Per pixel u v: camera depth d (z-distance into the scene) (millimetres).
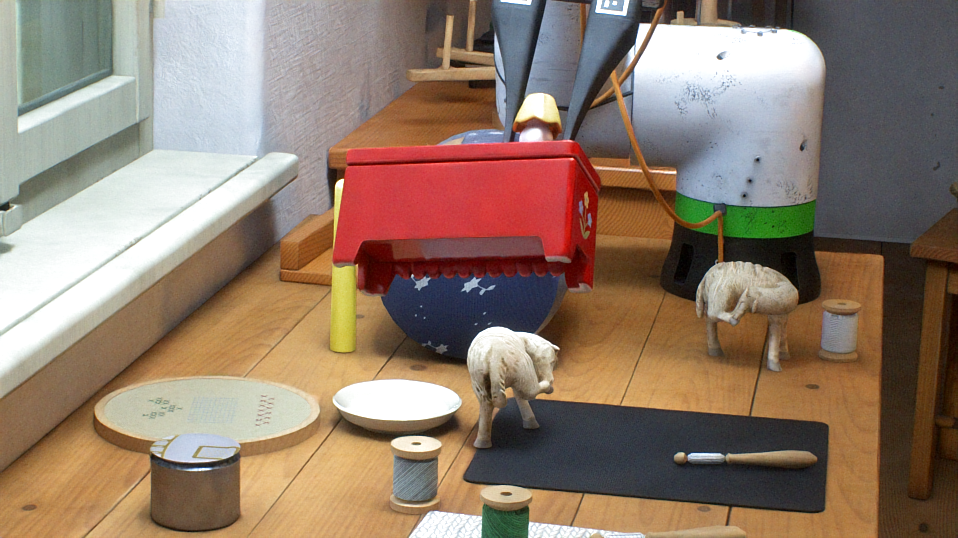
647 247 2302
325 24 2418
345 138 2514
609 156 2104
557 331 1978
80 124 1961
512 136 1196
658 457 1645
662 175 2397
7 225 1760
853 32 5518
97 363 1766
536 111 1180
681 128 2053
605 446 1666
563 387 1814
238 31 2164
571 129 1189
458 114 2687
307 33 2344
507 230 1145
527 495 1411
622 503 1551
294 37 2293
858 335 1997
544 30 1957
